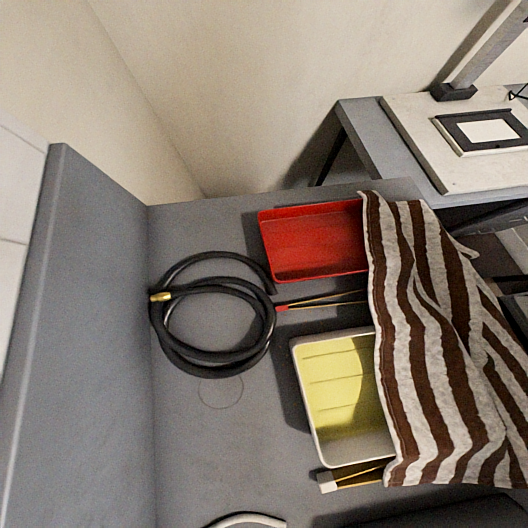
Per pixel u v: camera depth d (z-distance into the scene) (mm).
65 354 169
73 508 149
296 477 238
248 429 255
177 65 492
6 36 202
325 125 740
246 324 300
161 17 408
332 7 429
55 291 172
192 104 592
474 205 928
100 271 227
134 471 210
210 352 286
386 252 295
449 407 232
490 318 302
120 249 270
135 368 246
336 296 316
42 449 139
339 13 440
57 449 148
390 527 215
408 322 257
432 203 499
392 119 600
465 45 540
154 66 487
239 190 1095
